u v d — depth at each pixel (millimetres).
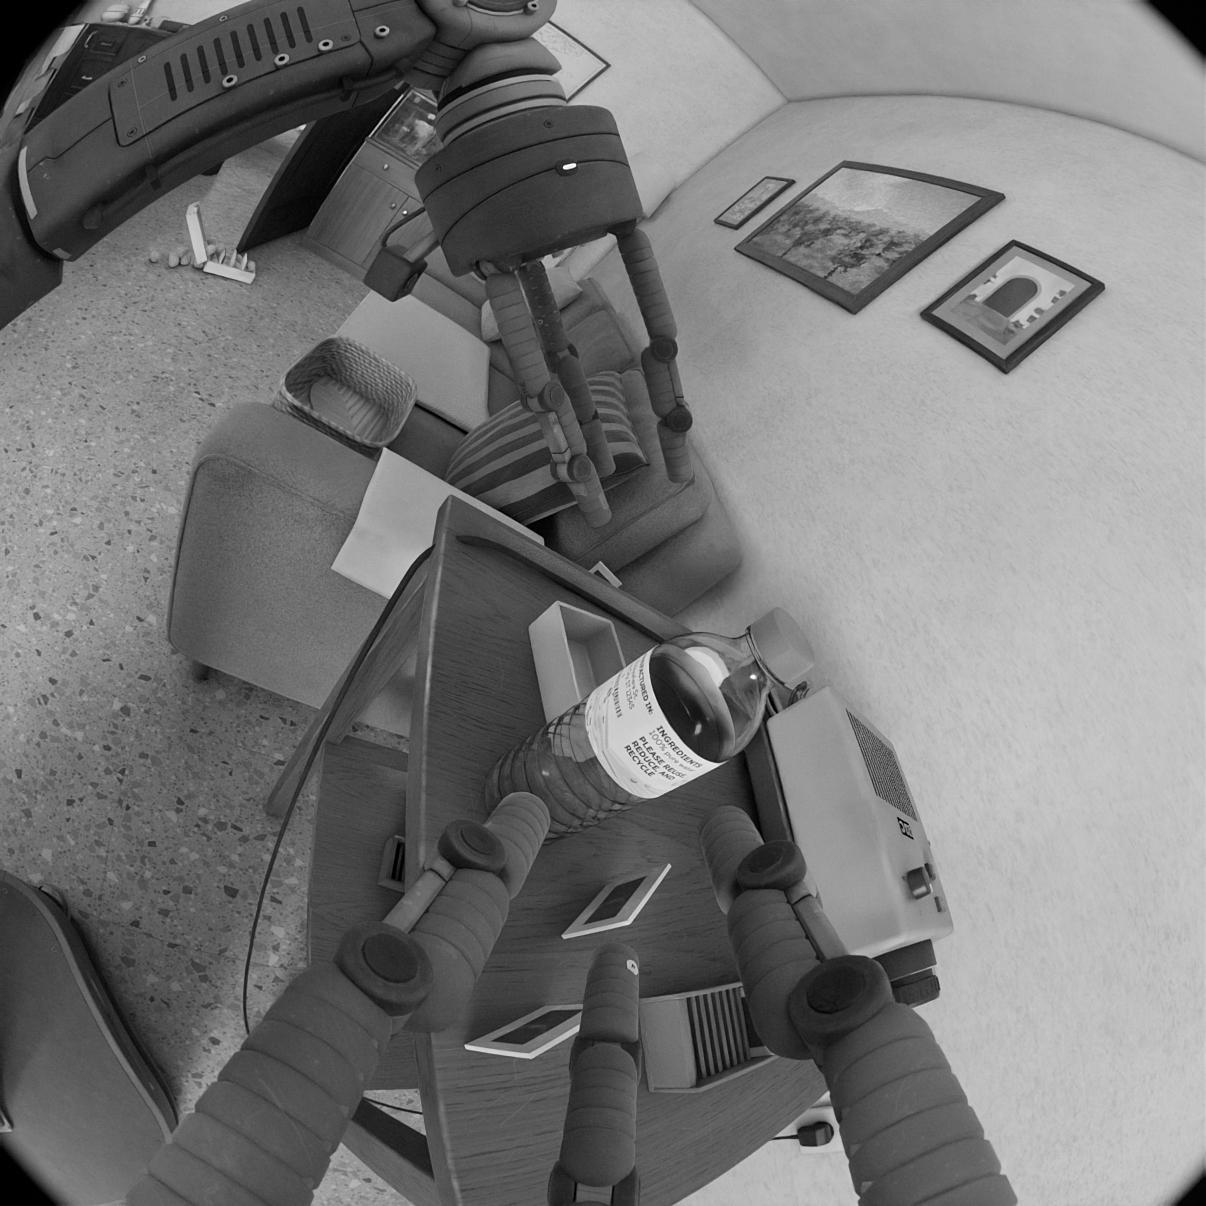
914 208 877
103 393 750
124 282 876
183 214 1229
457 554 345
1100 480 471
